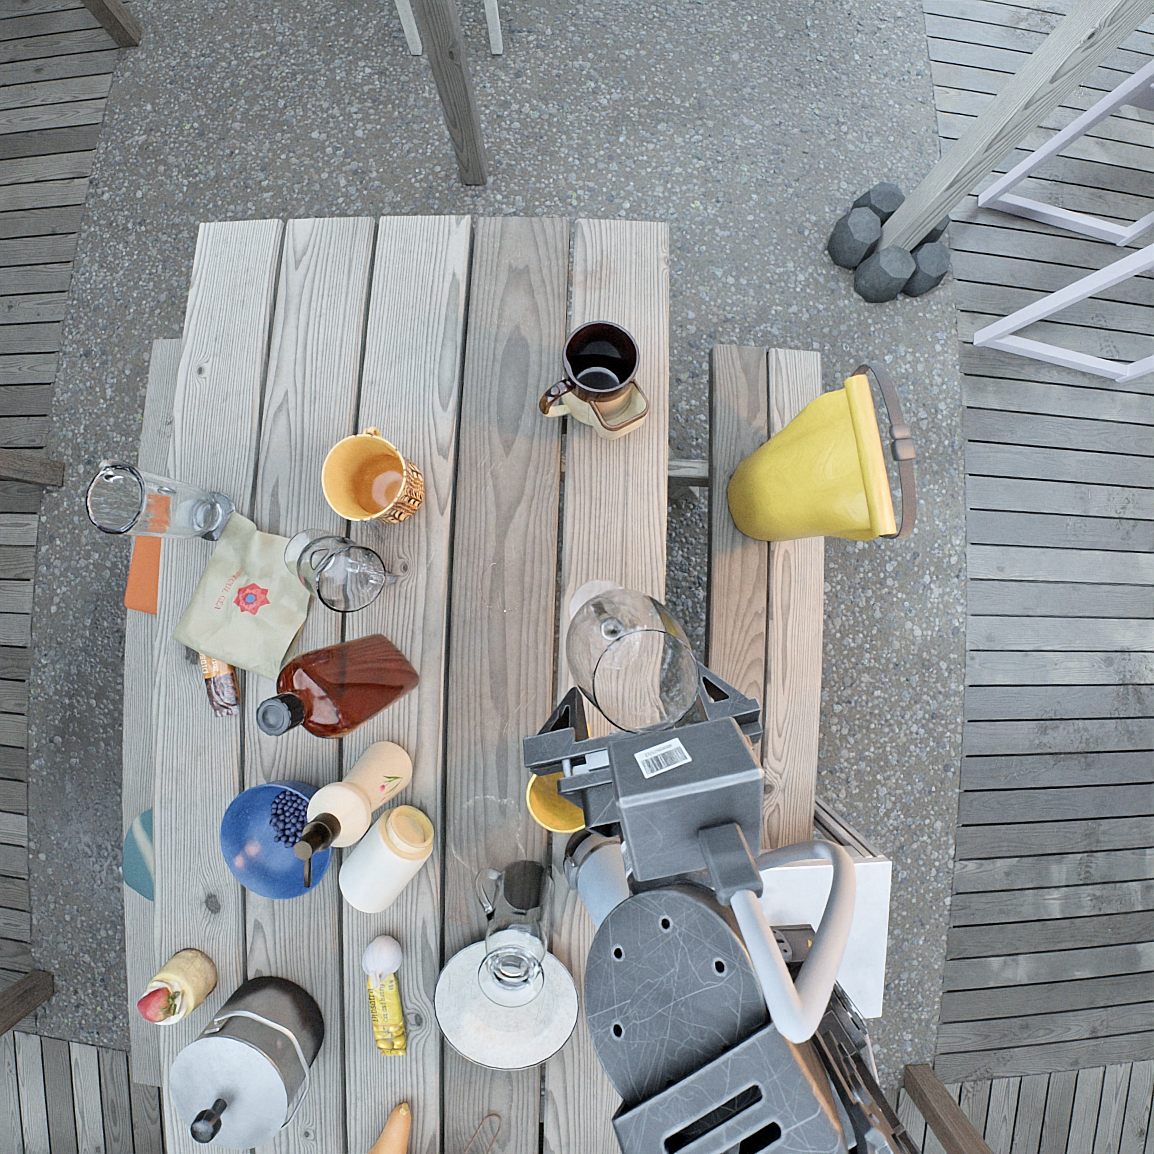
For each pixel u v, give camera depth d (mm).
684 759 109
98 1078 1181
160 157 1308
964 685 1248
